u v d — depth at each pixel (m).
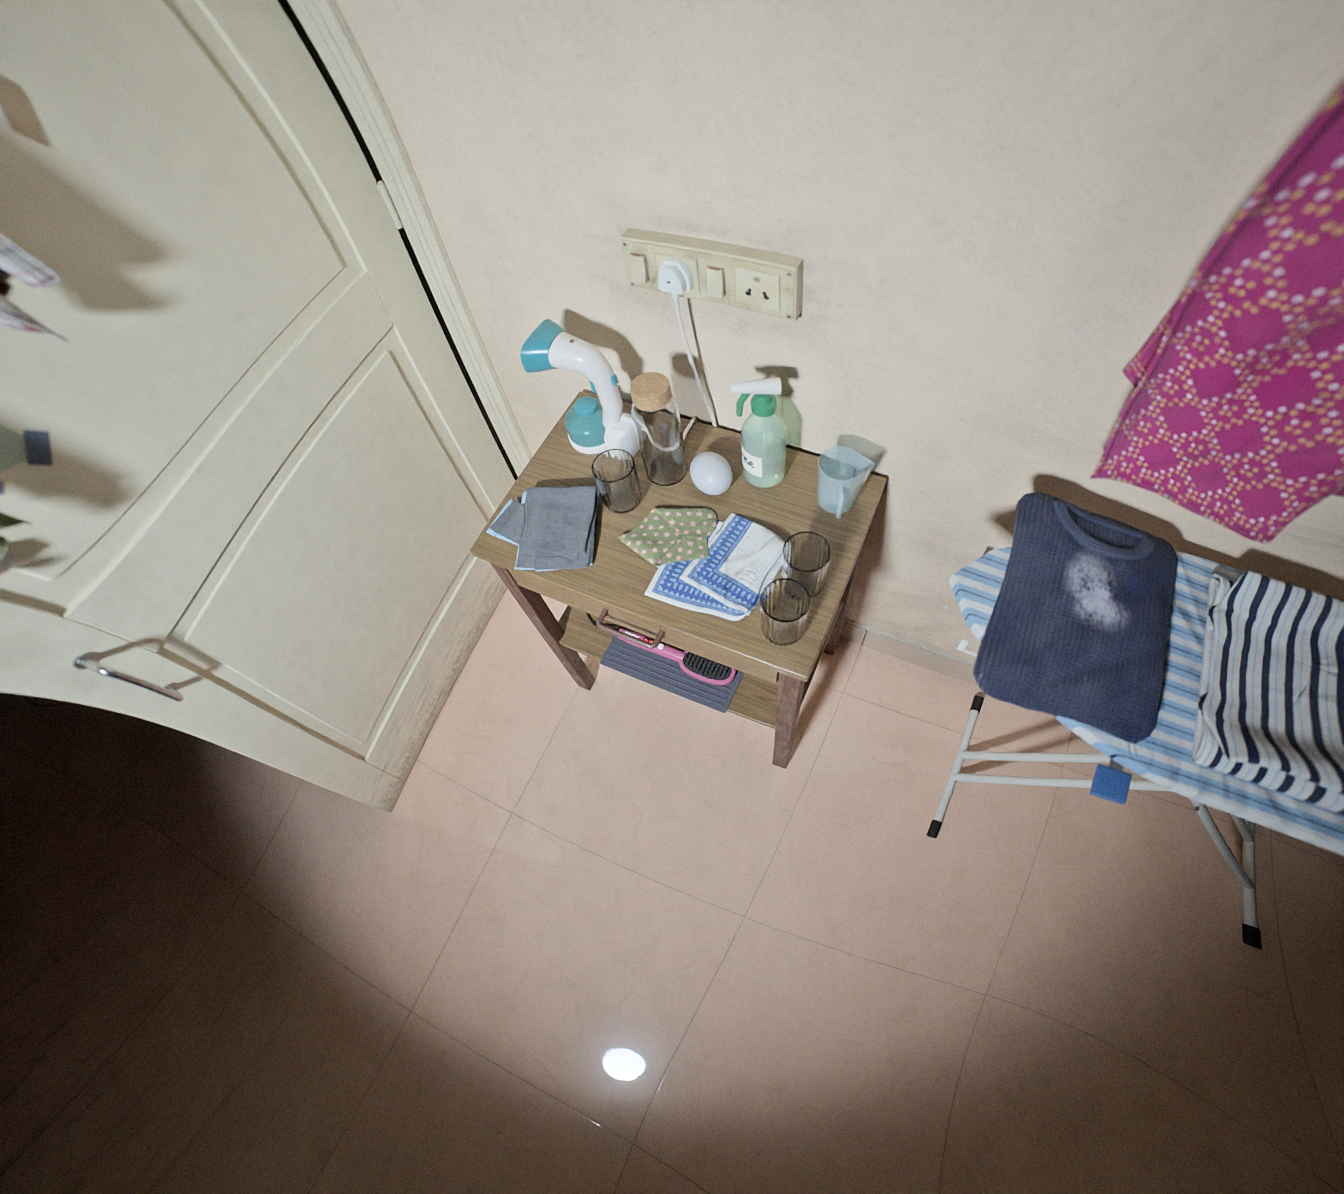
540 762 1.665
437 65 0.729
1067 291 0.686
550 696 1.749
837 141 0.651
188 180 0.705
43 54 0.615
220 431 0.862
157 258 0.699
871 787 1.579
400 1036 1.329
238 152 0.742
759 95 0.632
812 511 1.110
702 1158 1.185
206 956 1.437
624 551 1.099
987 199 0.635
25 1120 1.344
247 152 0.751
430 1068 1.294
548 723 1.714
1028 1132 1.170
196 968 1.426
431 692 1.671
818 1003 1.333
